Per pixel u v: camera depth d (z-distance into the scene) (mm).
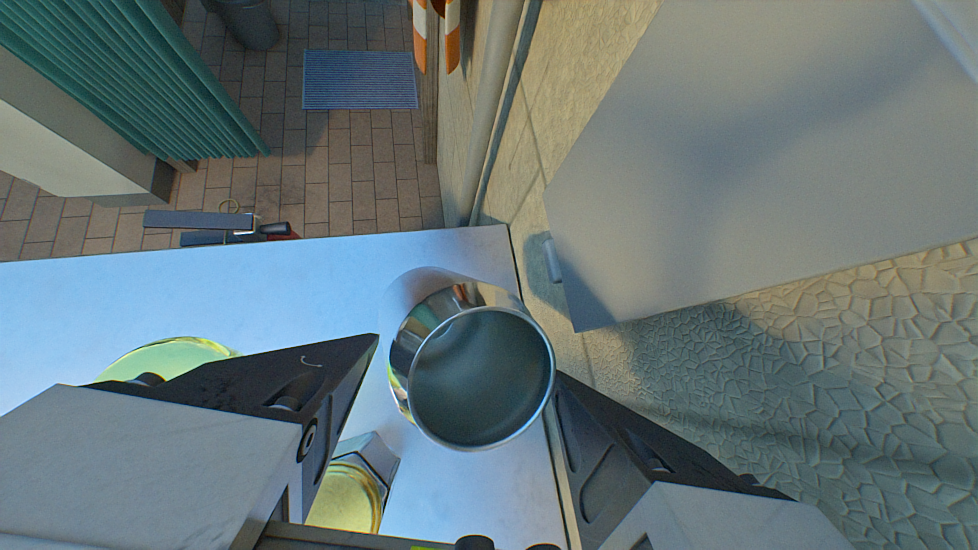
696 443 137
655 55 82
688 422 140
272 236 462
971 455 64
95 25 652
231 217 403
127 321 292
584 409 96
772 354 102
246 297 314
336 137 1415
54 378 270
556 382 120
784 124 55
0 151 860
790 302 96
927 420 70
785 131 55
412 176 1409
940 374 68
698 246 75
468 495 289
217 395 60
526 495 296
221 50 1471
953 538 68
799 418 96
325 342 99
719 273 70
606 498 78
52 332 280
